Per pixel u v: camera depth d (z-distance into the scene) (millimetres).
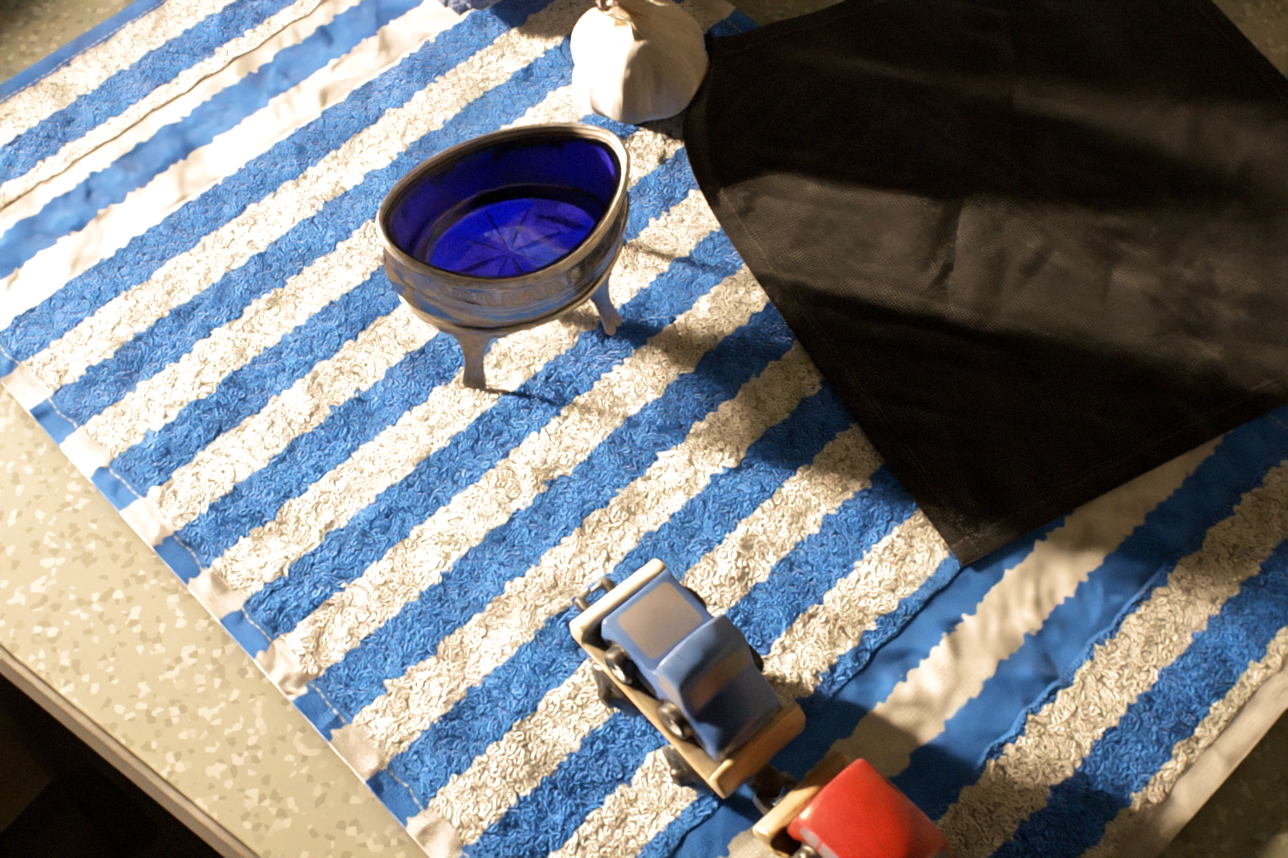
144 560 522
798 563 513
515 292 511
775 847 441
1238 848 469
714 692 445
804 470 530
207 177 597
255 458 535
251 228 585
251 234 583
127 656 505
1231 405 539
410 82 620
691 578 511
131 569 521
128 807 1306
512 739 484
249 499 527
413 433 539
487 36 632
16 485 537
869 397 543
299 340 559
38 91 621
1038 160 599
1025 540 516
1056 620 501
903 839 417
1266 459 530
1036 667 493
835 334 556
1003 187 589
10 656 507
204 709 496
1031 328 556
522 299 514
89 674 502
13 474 539
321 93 618
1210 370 547
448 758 481
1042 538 516
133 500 528
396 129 608
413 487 529
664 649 453
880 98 612
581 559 515
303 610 507
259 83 621
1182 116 608
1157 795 472
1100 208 588
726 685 447
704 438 537
